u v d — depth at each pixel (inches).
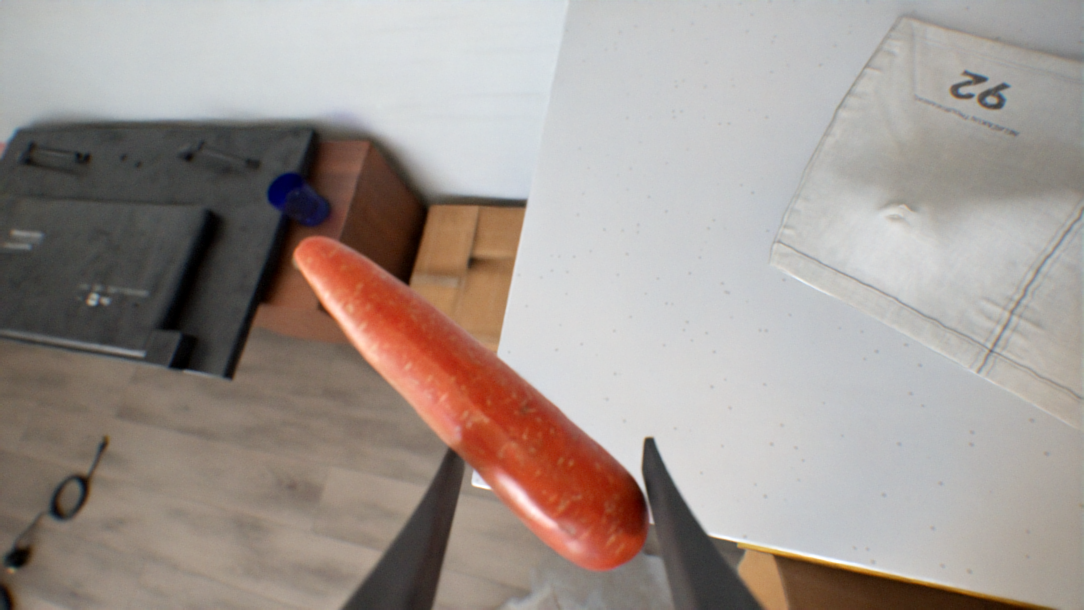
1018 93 14.01
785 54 16.29
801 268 13.77
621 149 16.52
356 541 50.32
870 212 13.52
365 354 6.17
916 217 12.94
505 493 6.20
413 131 41.17
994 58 14.51
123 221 40.33
